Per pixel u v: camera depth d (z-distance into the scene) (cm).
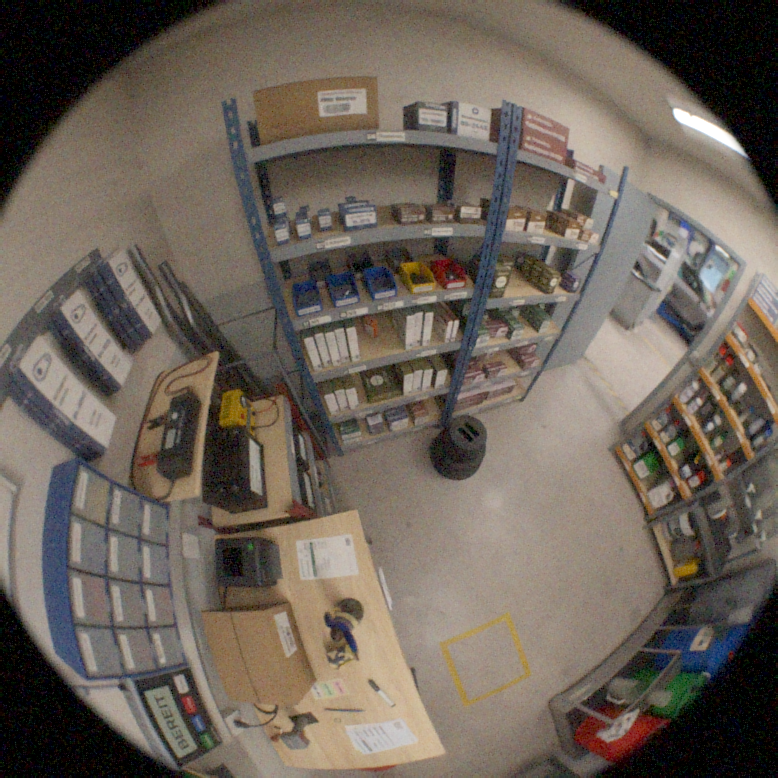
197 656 31.4
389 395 154.4
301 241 68.8
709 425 76.7
